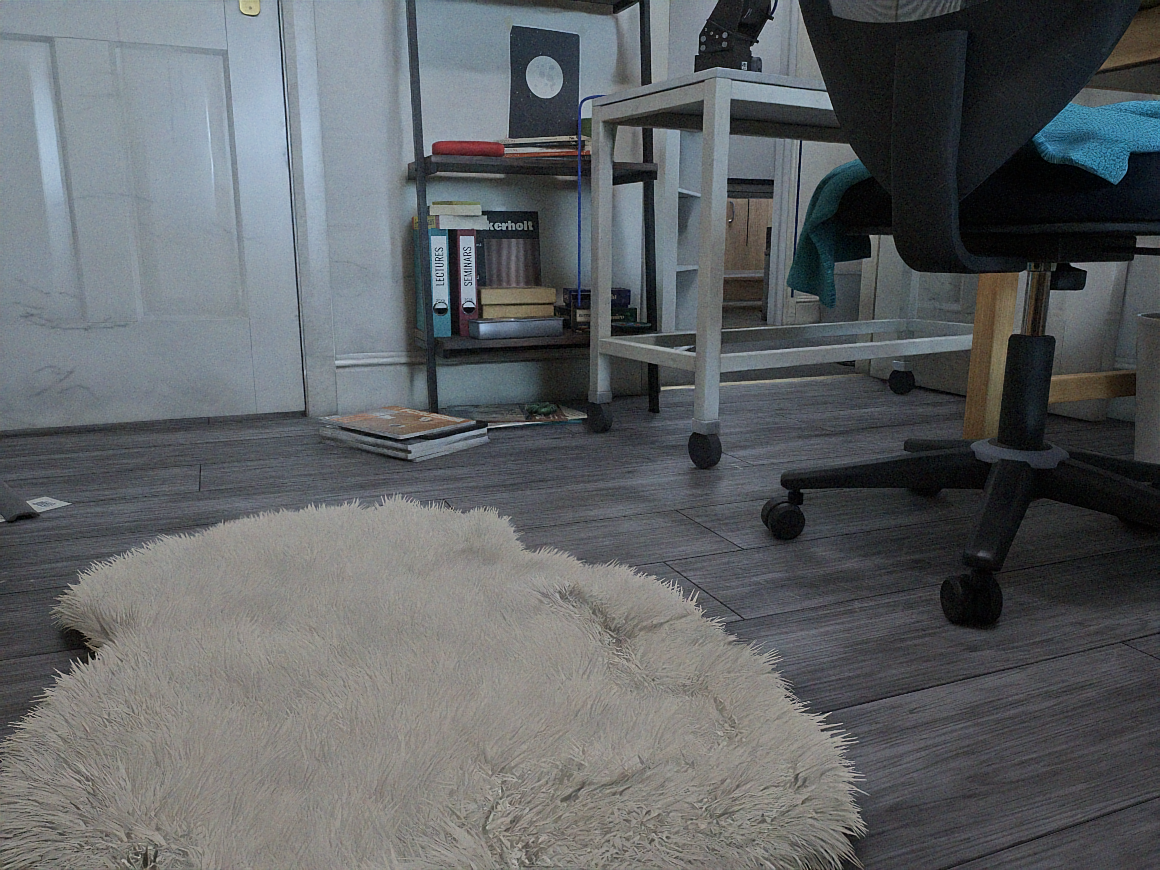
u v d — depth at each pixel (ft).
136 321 6.251
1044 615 3.215
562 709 2.272
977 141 2.897
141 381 6.340
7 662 2.840
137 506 4.512
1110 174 2.692
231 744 2.106
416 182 6.157
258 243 6.443
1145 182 2.740
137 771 1.991
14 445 5.850
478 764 2.034
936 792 2.179
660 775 1.955
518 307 6.664
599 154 5.825
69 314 6.112
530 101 6.955
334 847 1.775
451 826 1.818
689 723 2.215
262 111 6.273
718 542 3.990
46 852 1.761
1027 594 3.407
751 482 4.988
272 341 6.621
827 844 1.855
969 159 2.922
